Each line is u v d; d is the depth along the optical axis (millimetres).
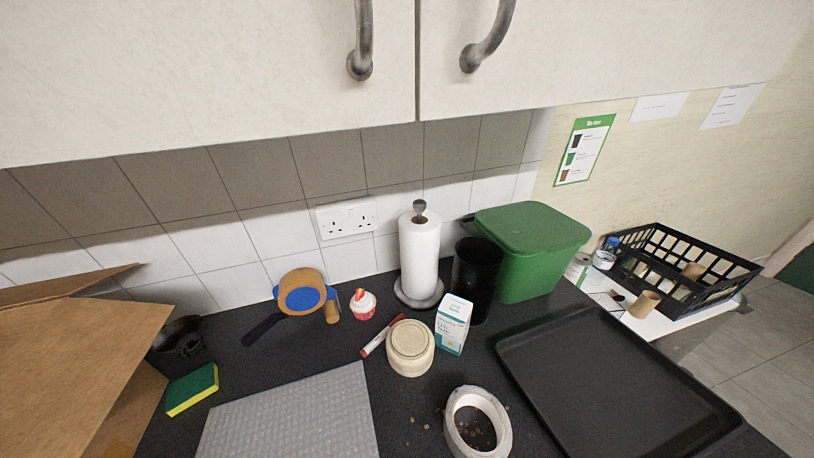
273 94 172
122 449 388
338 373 495
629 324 808
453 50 189
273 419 434
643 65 243
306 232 599
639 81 252
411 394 455
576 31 207
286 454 392
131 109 155
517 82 216
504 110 227
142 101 155
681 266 1153
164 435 424
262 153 480
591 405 423
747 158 988
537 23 195
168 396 456
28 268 472
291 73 168
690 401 419
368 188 583
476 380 469
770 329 1414
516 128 609
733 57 270
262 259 605
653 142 784
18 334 363
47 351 295
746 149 952
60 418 251
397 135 535
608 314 546
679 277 769
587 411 416
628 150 772
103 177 430
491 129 591
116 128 158
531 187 730
